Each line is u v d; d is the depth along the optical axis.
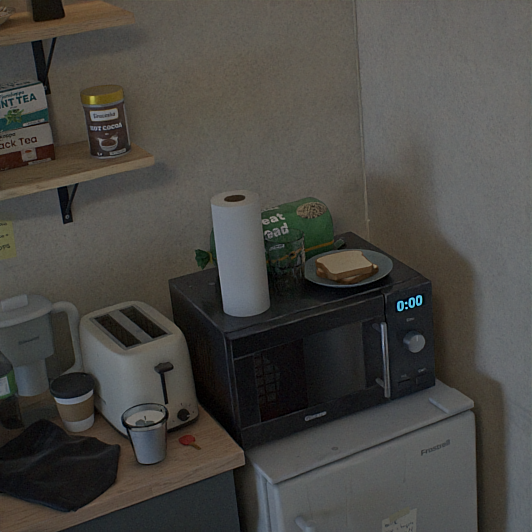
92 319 2.267
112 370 2.137
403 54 2.393
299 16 2.469
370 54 2.517
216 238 2.140
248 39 2.430
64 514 1.981
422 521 2.329
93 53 2.281
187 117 2.422
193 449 2.138
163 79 2.369
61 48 2.247
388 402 2.342
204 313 2.210
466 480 2.354
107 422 2.260
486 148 2.208
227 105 2.457
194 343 2.316
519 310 2.248
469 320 2.428
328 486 2.173
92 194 2.377
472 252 2.349
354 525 2.239
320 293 2.247
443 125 2.325
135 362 2.111
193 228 2.515
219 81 2.430
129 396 2.131
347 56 2.557
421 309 2.273
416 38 2.332
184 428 2.212
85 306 2.453
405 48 2.380
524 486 2.399
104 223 2.411
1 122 2.137
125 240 2.447
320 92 2.554
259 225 2.132
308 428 2.275
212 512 2.150
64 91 2.278
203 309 2.226
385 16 2.419
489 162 2.211
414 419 2.271
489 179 2.226
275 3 2.432
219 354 2.178
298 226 2.347
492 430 2.458
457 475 2.336
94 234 2.409
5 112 2.136
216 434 2.181
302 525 2.135
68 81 2.276
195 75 2.399
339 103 2.587
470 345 2.450
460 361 2.506
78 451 2.153
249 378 2.143
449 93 2.275
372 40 2.494
